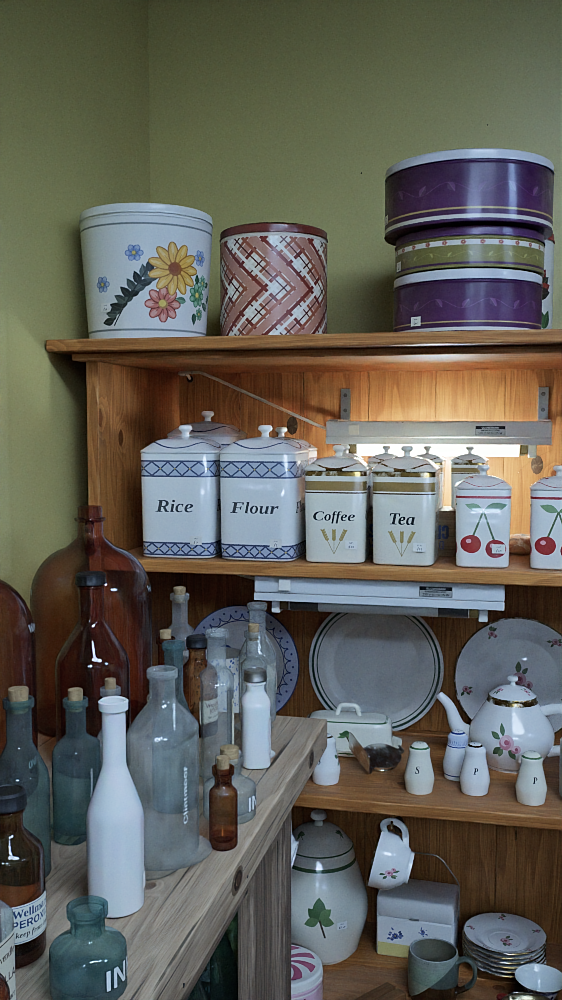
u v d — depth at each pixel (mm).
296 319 1541
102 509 1562
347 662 1864
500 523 1442
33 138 1450
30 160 1443
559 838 1812
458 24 1756
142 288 1485
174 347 1444
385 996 1622
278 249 1524
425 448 1609
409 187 1400
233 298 1557
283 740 1287
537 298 1427
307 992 1576
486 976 1721
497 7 1738
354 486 1486
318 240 1558
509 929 1786
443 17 1761
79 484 1629
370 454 1720
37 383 1478
